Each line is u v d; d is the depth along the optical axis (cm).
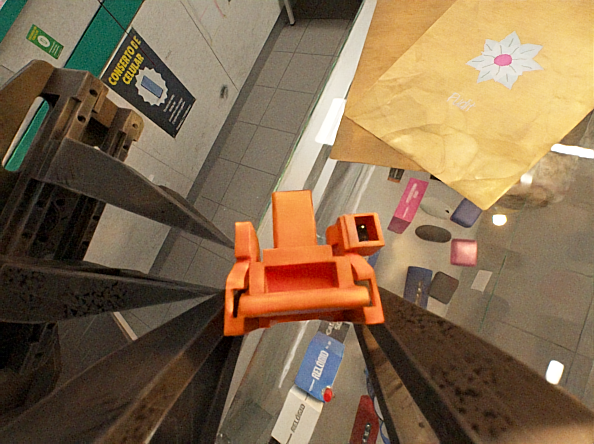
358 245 6.8
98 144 13.3
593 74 25.8
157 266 158.5
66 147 8.4
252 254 7.3
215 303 7.6
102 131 13.3
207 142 157.2
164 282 9.5
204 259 154.1
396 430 5.8
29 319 7.6
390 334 5.3
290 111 161.1
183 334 5.9
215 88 147.0
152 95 115.7
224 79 150.6
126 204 8.7
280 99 166.2
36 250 11.6
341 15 167.4
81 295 8.0
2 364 10.4
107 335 32.1
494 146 27.0
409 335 5.1
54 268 8.6
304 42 172.0
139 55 104.6
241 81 164.0
